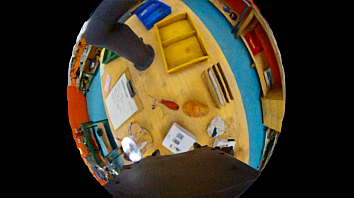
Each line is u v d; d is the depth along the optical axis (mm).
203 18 1108
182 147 265
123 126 355
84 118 1490
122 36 152
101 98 1514
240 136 253
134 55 237
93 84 1669
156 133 320
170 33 318
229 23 1012
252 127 900
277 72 403
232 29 1004
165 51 318
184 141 264
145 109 331
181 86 307
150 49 325
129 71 354
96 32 74
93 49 1241
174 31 315
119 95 357
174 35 314
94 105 1626
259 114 872
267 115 639
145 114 331
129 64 356
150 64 328
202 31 297
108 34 114
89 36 62
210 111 286
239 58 990
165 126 314
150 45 326
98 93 1560
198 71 297
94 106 1627
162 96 319
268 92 684
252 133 889
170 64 313
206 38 293
